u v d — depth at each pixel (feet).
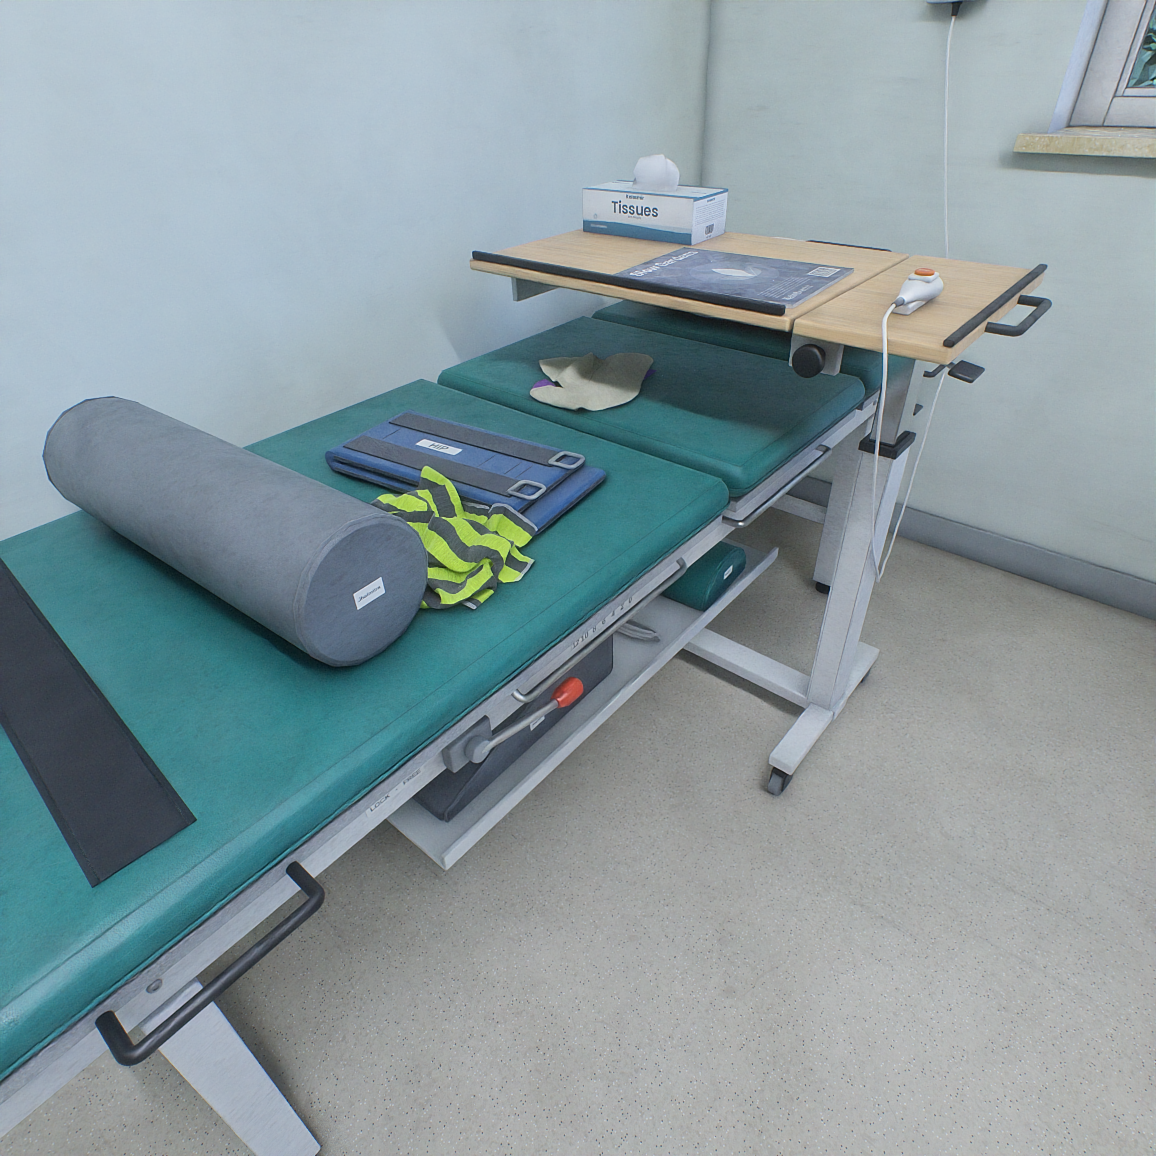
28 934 1.592
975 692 4.944
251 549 2.072
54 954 1.556
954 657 5.228
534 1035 3.301
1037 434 5.434
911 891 3.806
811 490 6.882
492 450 3.194
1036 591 5.818
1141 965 3.472
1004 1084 3.095
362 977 3.530
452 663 2.260
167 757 1.987
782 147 5.635
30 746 2.016
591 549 2.752
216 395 3.699
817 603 5.774
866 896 3.791
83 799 1.865
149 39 2.962
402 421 3.471
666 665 5.246
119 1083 3.193
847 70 5.115
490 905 3.810
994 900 3.753
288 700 2.150
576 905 3.796
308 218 3.729
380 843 4.128
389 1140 2.997
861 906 3.748
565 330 4.903
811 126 5.433
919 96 4.917
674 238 3.959
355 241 3.974
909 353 2.616
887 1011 3.340
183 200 3.267
